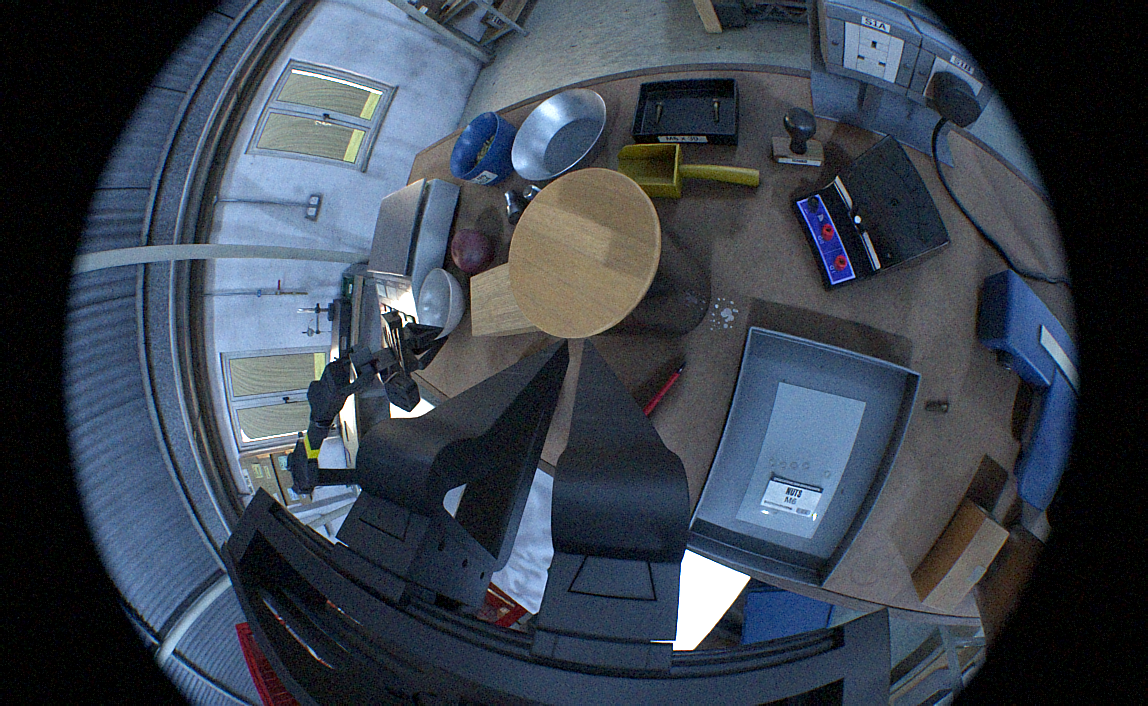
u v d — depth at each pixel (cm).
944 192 8.3
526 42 156.3
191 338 84.9
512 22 135.7
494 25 140.6
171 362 57.5
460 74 181.1
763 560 23.9
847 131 14.6
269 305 141.9
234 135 58.3
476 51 165.0
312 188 138.3
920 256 10.3
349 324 163.7
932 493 12.2
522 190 41.6
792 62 60.3
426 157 62.0
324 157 136.6
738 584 31.0
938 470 12.1
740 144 22.9
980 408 8.3
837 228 17.5
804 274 21.7
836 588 18.3
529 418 9.0
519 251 17.8
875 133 12.3
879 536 16.1
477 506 7.7
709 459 28.9
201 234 71.1
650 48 101.9
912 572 11.5
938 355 12.8
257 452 148.7
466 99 202.5
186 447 68.1
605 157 32.8
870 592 15.0
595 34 119.1
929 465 13.1
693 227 27.9
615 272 14.1
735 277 26.0
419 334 46.1
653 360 32.1
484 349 48.9
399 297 55.9
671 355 30.9
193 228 61.3
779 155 19.6
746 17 60.7
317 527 181.2
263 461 148.0
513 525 7.7
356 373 36.5
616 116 30.9
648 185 26.8
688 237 28.4
